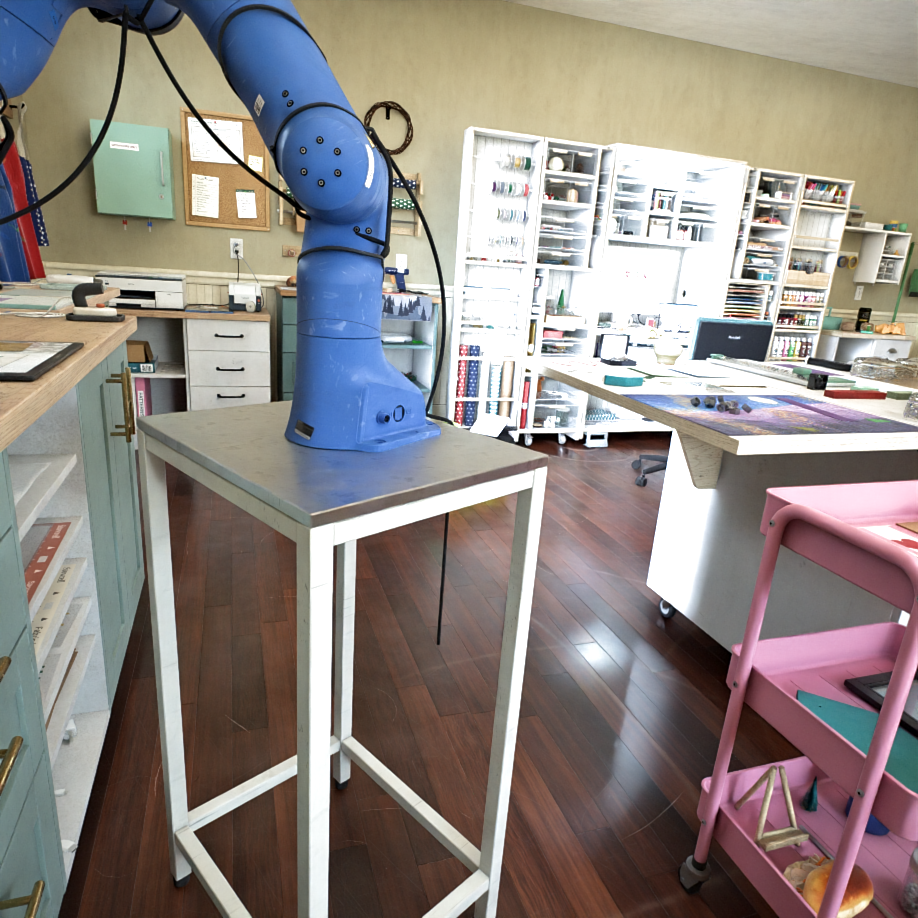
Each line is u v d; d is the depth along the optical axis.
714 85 4.440
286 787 1.409
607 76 4.198
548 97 4.122
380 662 1.867
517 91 4.053
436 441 0.917
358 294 0.811
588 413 4.656
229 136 3.638
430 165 4.025
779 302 4.501
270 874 1.211
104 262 3.642
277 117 0.728
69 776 1.261
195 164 3.629
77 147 3.447
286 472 0.745
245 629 1.980
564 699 1.764
